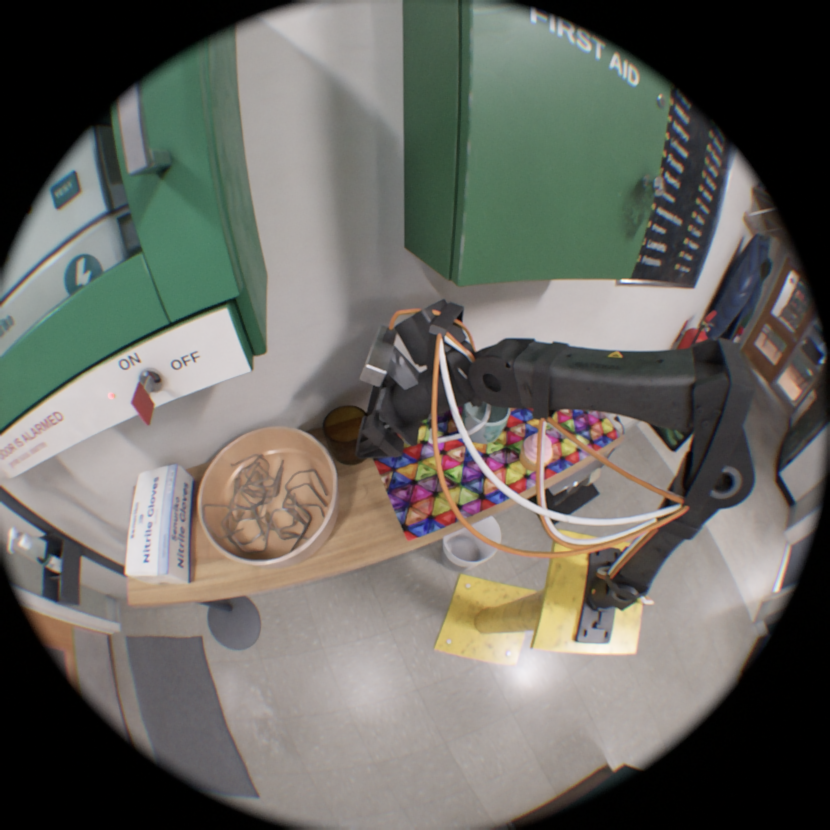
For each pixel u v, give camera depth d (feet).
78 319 0.339
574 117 0.505
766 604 1.804
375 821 1.112
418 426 1.429
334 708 2.514
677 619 2.710
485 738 2.144
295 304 1.260
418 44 0.418
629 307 2.238
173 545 1.144
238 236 0.528
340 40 0.404
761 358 7.644
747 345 8.475
